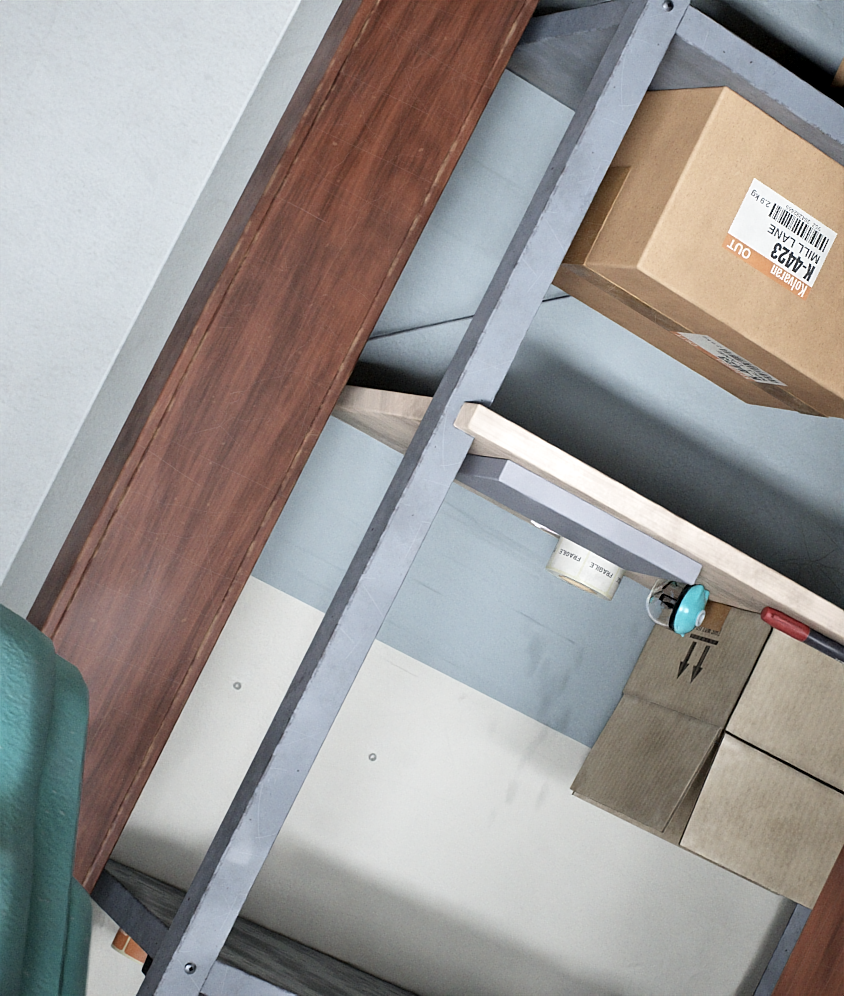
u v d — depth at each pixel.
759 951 2.595
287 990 1.969
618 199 2.153
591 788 2.311
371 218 2.096
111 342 2.266
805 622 2.114
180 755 2.329
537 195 2.007
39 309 2.237
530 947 2.491
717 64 2.040
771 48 2.497
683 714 2.242
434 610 2.415
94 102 2.237
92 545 2.031
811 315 2.144
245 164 2.197
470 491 2.417
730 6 2.475
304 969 2.169
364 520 2.378
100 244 2.253
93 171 2.244
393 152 2.098
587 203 1.996
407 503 1.961
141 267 2.270
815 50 2.517
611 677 2.496
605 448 2.468
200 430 2.057
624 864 2.523
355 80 2.079
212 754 2.341
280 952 2.209
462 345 1.995
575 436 2.454
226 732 2.345
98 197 2.248
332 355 2.095
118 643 2.047
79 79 2.230
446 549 2.413
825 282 2.147
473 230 2.392
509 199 2.403
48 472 2.255
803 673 2.189
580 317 2.444
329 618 1.968
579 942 2.512
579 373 2.450
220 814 2.350
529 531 2.445
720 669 2.221
